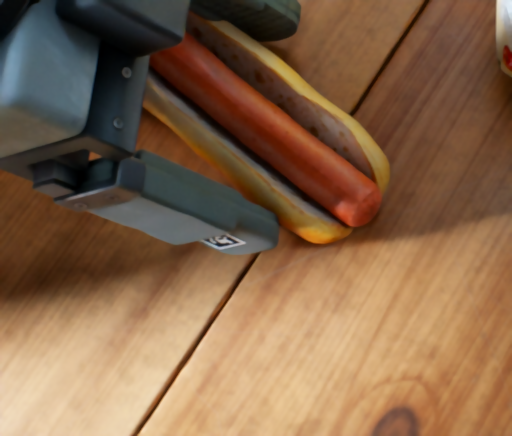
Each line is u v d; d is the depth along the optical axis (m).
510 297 0.484
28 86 0.368
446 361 0.475
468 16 0.529
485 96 0.515
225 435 0.464
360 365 0.474
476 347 0.477
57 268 0.487
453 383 0.471
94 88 0.390
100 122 0.388
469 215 0.496
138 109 0.403
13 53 0.369
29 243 0.491
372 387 0.471
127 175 0.404
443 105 0.514
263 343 0.477
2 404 0.468
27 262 0.488
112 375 0.472
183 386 0.470
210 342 0.477
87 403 0.468
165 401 0.468
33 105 0.369
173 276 0.486
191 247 0.491
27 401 0.468
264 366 0.473
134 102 0.402
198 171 0.502
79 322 0.479
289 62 0.520
